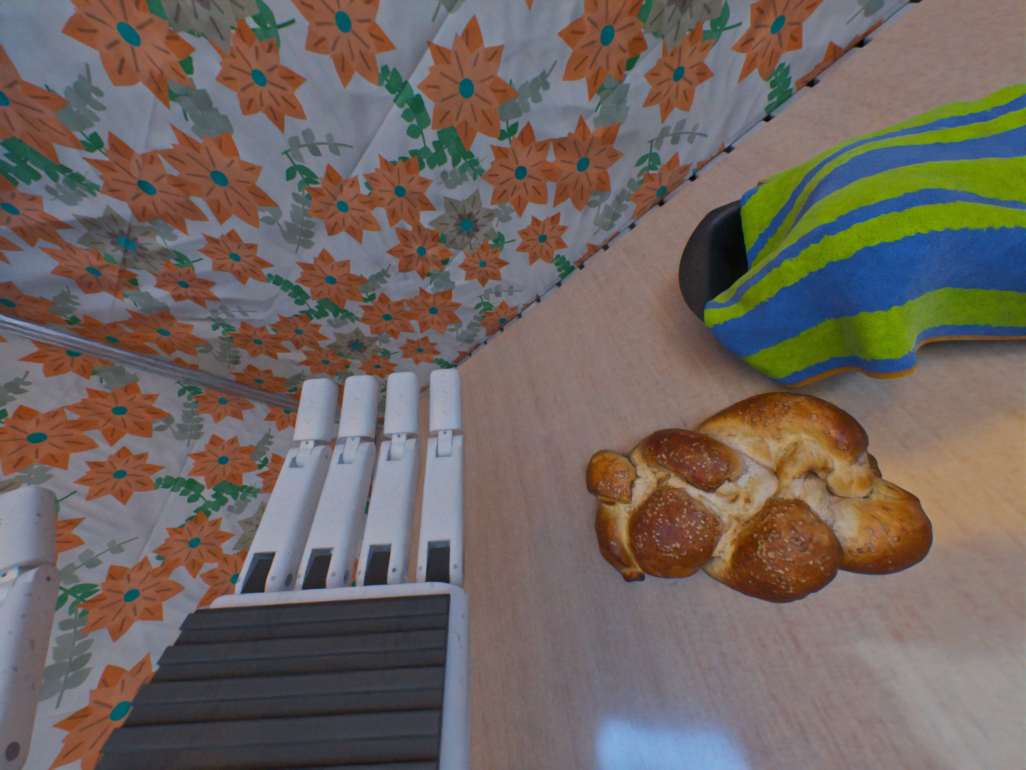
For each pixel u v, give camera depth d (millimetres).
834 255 191
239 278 457
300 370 621
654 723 255
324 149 353
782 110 376
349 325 551
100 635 381
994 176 169
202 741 66
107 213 372
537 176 406
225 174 359
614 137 384
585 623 316
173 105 310
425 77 319
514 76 328
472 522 470
